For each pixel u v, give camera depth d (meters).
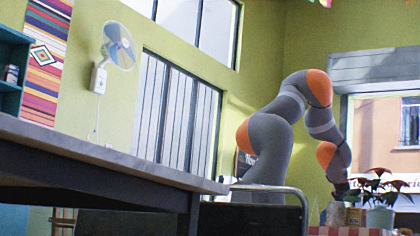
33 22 4.420
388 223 2.205
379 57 6.864
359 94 7.255
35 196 1.429
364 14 7.534
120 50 4.781
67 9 4.724
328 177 2.964
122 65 5.268
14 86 4.004
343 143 2.852
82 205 1.344
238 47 7.059
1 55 4.141
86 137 4.853
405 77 6.644
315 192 7.309
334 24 7.723
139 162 0.998
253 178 2.392
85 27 4.897
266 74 7.556
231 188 1.872
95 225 1.762
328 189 7.231
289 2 8.156
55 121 4.576
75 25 4.800
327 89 2.722
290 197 7.464
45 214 4.438
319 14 7.872
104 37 5.087
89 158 0.920
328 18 7.789
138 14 5.484
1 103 4.126
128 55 5.342
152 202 1.096
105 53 4.911
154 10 5.793
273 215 1.828
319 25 7.833
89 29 4.936
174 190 1.155
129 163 0.977
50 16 4.568
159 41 5.733
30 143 0.841
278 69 7.849
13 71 4.050
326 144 2.913
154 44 5.666
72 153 0.890
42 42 4.490
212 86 6.590
